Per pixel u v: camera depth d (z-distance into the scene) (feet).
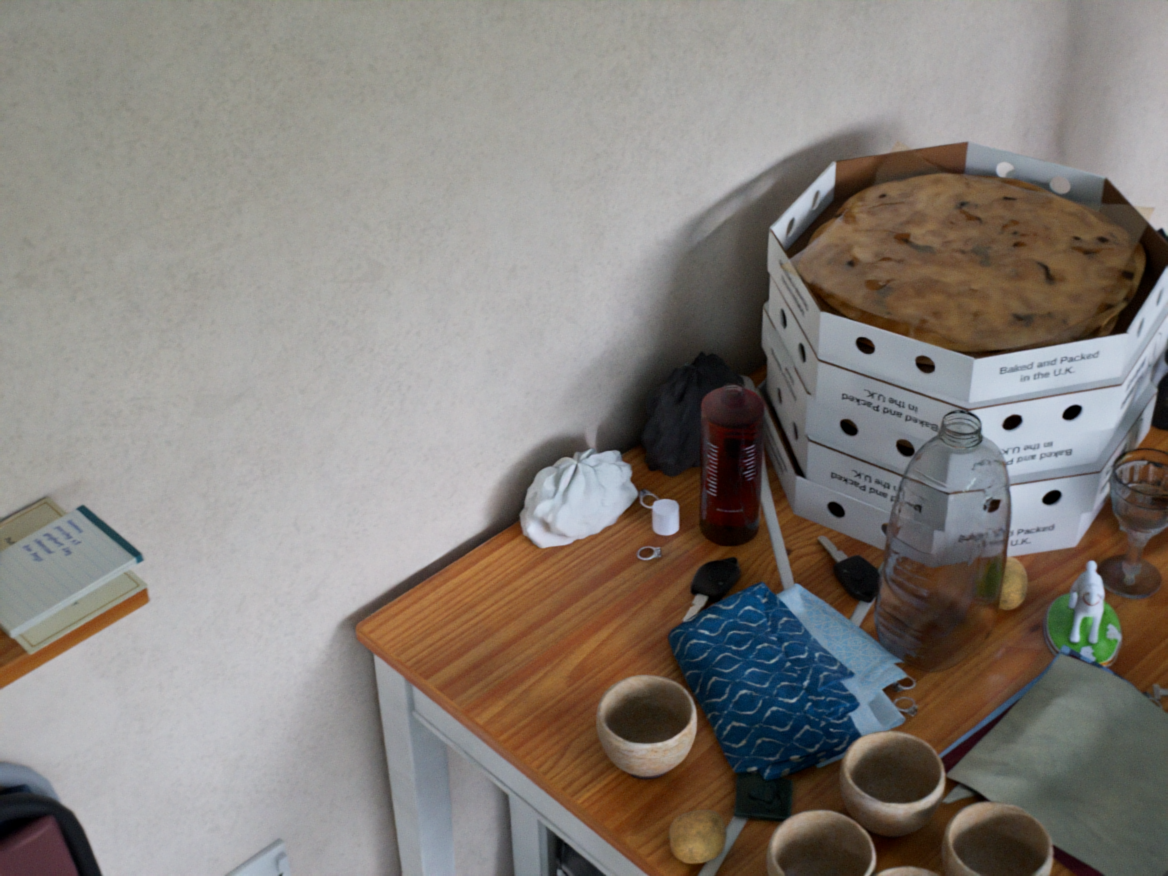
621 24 5.825
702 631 5.845
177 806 5.957
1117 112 8.475
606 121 5.978
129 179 4.755
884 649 5.896
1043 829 5.056
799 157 6.833
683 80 6.163
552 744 5.638
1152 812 5.340
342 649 6.203
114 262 4.837
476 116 5.549
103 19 4.492
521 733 5.677
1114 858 5.216
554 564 6.278
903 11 6.897
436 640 6.007
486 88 5.527
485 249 5.837
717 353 7.015
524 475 6.495
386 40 5.165
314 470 5.725
